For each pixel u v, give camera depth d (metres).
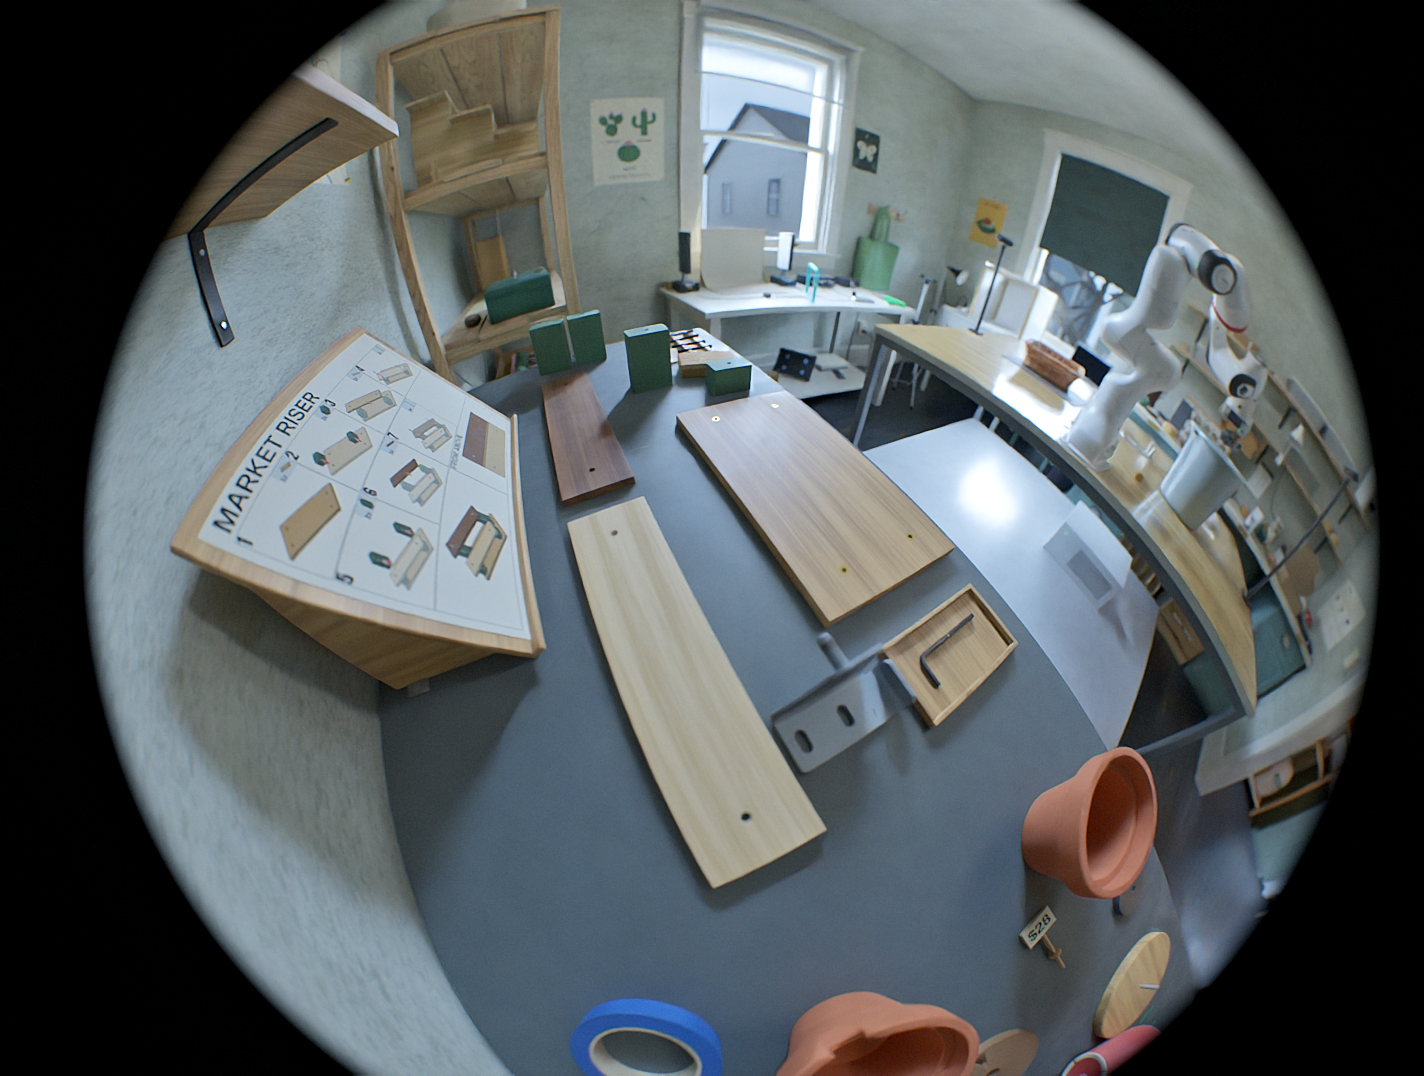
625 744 0.256
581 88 0.597
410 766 0.209
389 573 0.196
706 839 0.204
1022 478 1.548
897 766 0.246
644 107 0.796
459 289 0.951
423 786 0.201
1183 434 0.938
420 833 0.173
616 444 0.473
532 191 0.782
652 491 0.433
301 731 0.128
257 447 0.104
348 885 0.082
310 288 0.166
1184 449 0.485
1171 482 0.551
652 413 0.546
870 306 1.599
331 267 0.197
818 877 0.192
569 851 0.195
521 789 0.221
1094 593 1.031
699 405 0.563
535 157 0.395
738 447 0.469
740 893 0.185
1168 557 0.430
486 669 0.282
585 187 1.052
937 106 0.935
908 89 0.834
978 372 0.856
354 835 0.125
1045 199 1.068
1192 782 0.543
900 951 0.141
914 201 1.644
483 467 0.384
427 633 0.202
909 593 0.353
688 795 0.225
